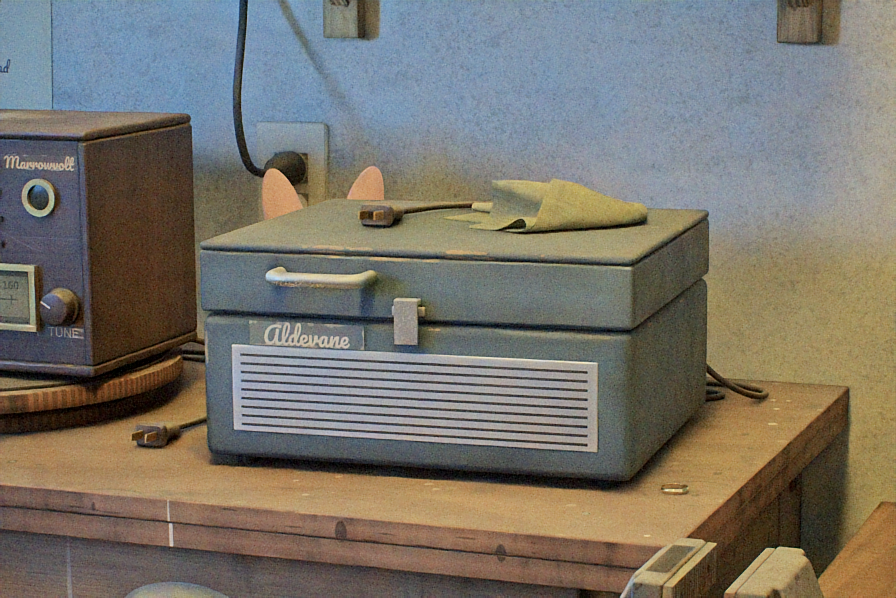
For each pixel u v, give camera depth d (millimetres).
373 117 2130
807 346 2011
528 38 2061
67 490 1649
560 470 1629
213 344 1696
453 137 2104
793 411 1890
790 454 1788
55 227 1816
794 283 2006
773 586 1294
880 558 1812
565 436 1622
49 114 1948
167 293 1928
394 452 1665
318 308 1665
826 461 2021
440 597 1576
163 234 1916
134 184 1865
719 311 2036
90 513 1645
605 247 1633
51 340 1834
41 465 1722
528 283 1613
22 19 2252
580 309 1604
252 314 1690
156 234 1905
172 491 1638
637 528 1526
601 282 1596
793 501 1992
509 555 1527
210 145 2198
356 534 1567
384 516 1563
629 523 1539
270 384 1685
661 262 1678
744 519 1661
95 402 1842
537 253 1609
